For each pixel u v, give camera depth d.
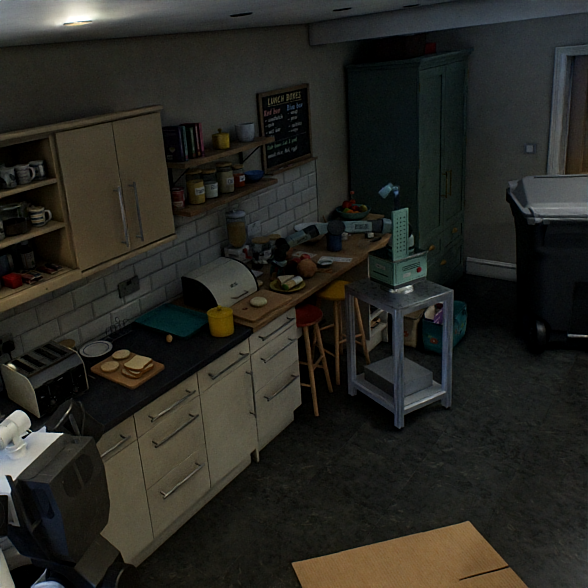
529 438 3.175
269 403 3.225
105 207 2.523
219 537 2.774
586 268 3.665
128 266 3.116
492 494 2.830
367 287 3.440
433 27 3.492
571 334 3.899
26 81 2.551
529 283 3.914
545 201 3.768
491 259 5.197
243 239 3.551
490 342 4.174
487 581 2.385
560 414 3.335
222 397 2.869
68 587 1.613
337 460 3.187
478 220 5.178
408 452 3.182
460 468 3.021
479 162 5.029
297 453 3.281
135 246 2.679
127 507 2.475
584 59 4.451
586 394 3.481
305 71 4.116
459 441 3.218
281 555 2.635
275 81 3.873
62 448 1.591
